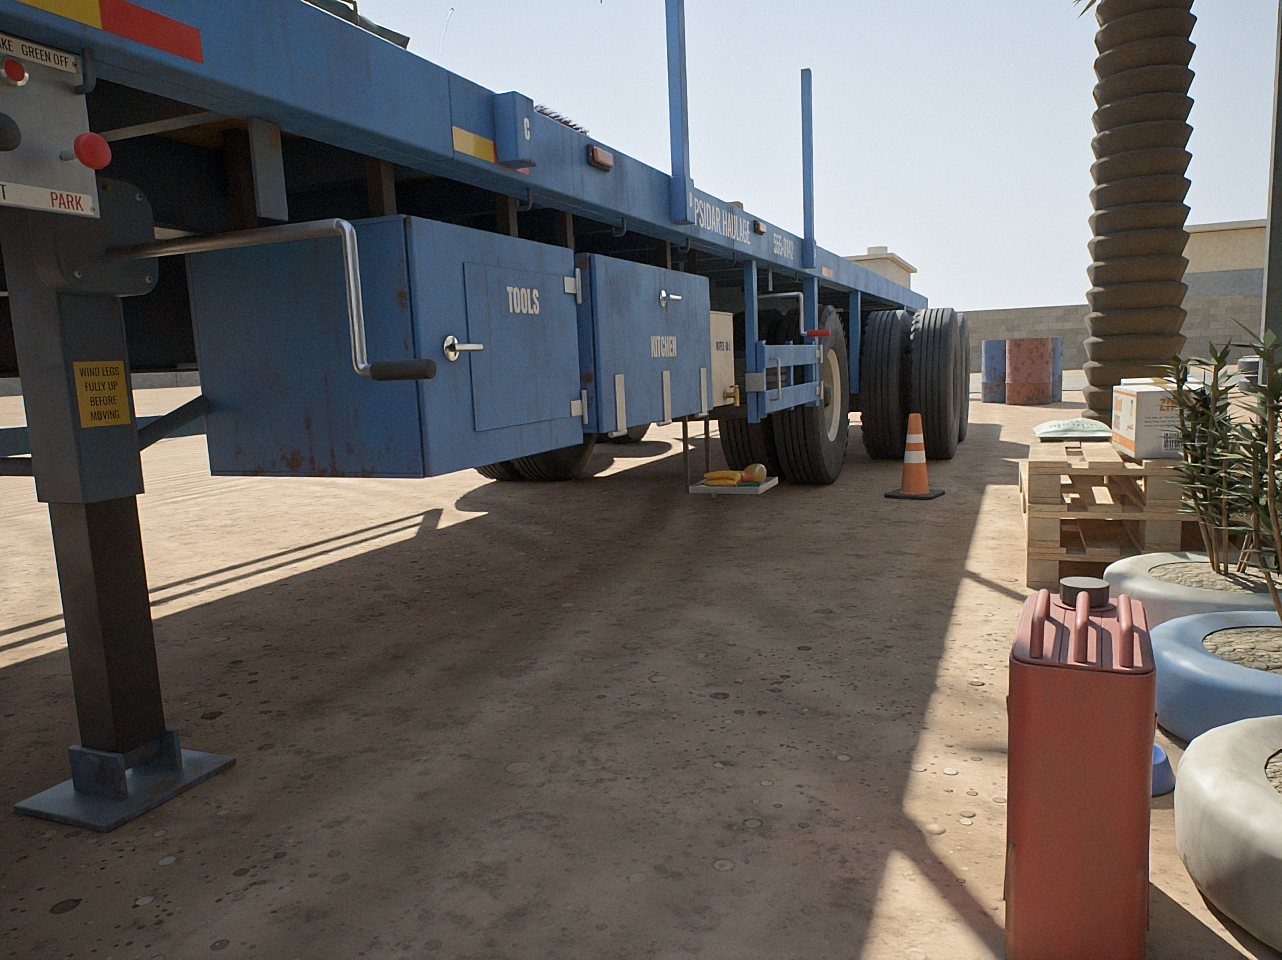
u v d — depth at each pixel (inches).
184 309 128.29
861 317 343.78
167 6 46.93
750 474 144.91
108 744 69.46
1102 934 44.56
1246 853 47.37
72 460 65.58
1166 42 159.83
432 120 68.00
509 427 82.67
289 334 74.99
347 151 80.18
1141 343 167.51
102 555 67.67
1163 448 114.94
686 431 144.80
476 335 77.17
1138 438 115.64
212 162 84.93
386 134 63.17
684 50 112.24
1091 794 43.82
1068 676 43.49
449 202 101.71
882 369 246.14
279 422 76.81
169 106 59.23
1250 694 65.95
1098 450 126.57
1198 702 69.21
